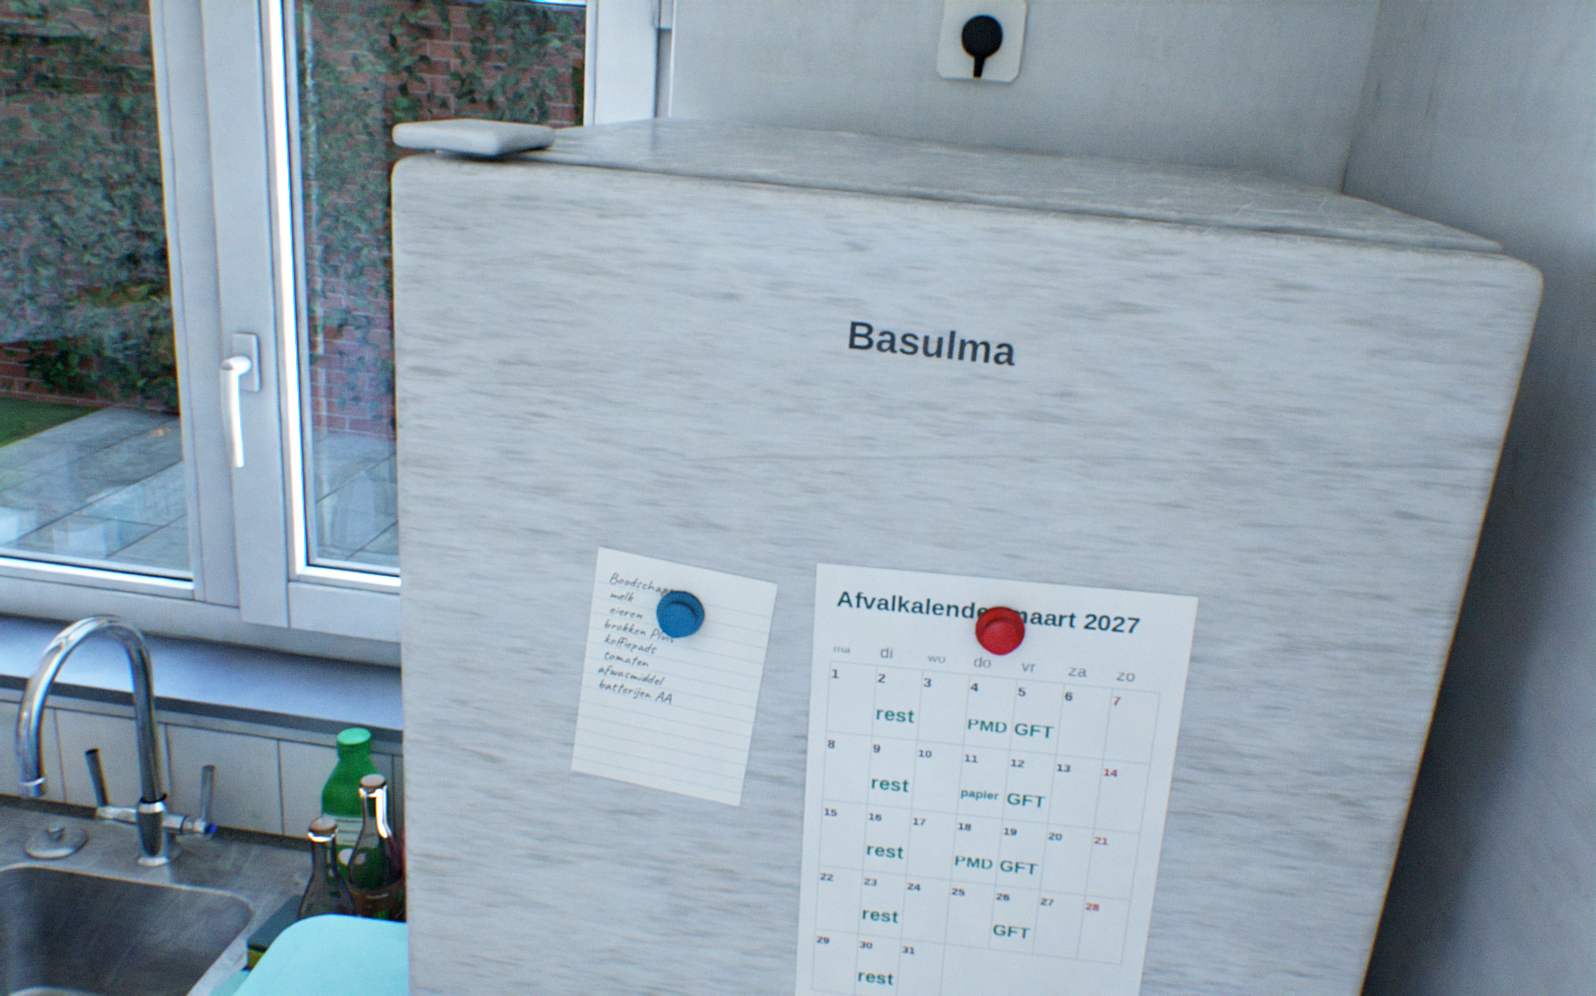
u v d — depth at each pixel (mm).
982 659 726
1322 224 706
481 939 828
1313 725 715
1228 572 694
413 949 839
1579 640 713
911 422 690
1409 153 1084
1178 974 773
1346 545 682
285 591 1678
